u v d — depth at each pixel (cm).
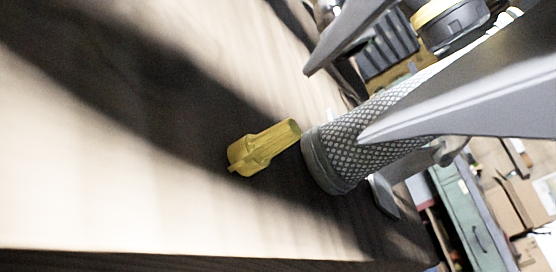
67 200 9.2
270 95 22.6
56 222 8.8
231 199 14.8
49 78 10.3
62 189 9.2
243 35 23.2
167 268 12.2
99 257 9.7
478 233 189.9
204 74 17.3
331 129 22.2
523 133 7.9
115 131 11.4
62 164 9.5
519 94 7.4
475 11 19.3
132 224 10.5
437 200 278.6
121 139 11.5
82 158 10.1
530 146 257.9
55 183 9.2
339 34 8.8
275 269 17.4
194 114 15.2
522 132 7.9
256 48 24.0
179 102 14.8
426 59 426.6
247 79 20.9
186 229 12.1
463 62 10.5
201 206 13.2
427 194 283.0
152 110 13.2
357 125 21.5
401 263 30.2
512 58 8.4
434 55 425.1
